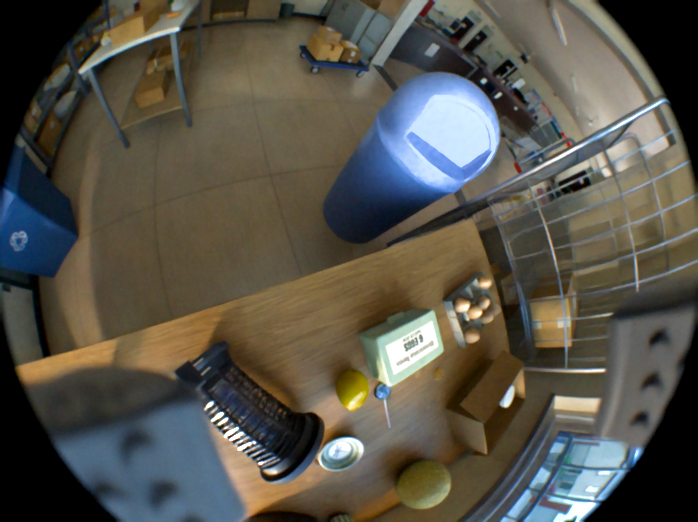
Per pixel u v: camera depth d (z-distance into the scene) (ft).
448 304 1.557
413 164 2.006
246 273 3.406
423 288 1.549
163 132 3.110
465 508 0.647
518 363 1.337
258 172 3.911
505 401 1.237
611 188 1.935
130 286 2.383
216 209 3.410
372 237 4.070
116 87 2.290
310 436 0.687
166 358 0.768
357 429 1.080
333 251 4.169
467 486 0.896
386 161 2.211
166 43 3.237
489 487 0.752
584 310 2.141
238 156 3.801
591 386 0.923
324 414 1.038
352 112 5.485
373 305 1.347
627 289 1.317
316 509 0.745
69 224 1.504
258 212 3.739
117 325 2.071
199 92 3.652
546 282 2.160
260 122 4.191
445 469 0.908
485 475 0.919
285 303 1.133
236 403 0.701
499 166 9.485
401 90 1.726
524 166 13.026
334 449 0.960
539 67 12.778
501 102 13.841
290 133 4.442
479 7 9.923
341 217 3.666
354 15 4.752
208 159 3.510
